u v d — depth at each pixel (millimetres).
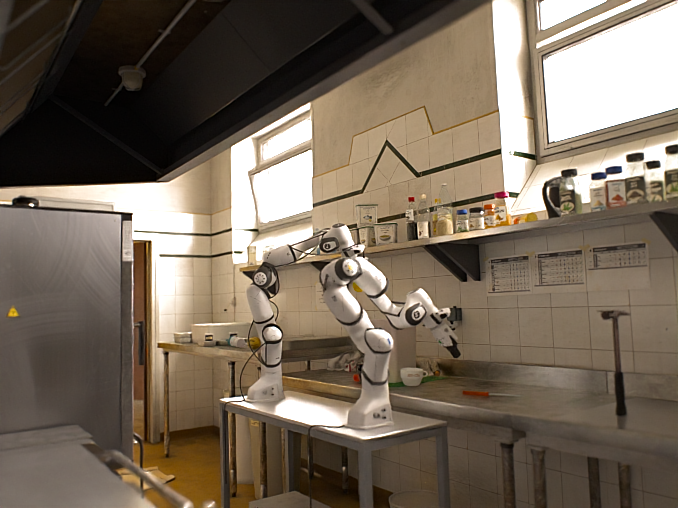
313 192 4665
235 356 3978
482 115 3245
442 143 3497
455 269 3256
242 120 2401
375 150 4026
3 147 2865
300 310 4777
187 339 5128
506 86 3216
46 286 2243
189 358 6067
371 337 2327
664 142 2662
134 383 5960
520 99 3280
